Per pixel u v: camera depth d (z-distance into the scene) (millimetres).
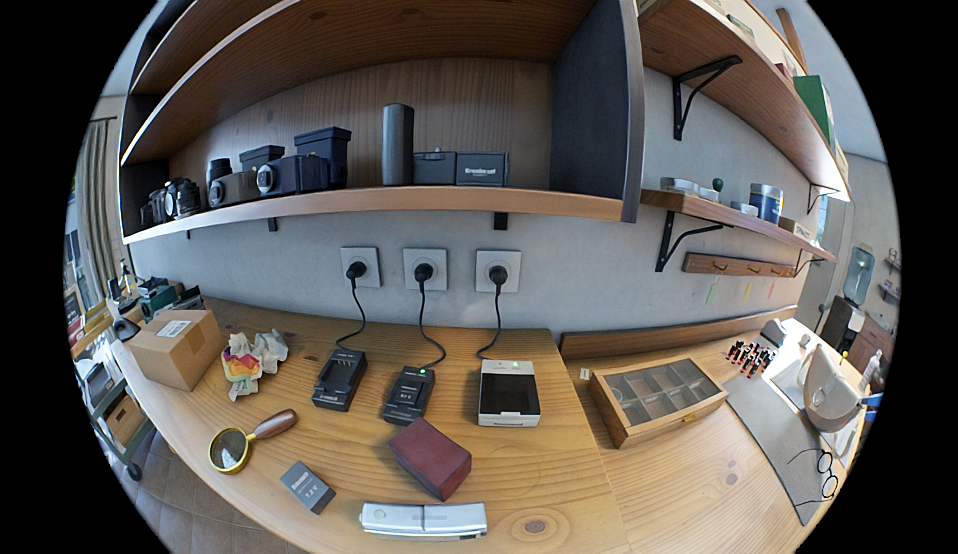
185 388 177
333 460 200
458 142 373
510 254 443
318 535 107
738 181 382
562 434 264
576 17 178
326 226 430
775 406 228
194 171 339
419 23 209
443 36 247
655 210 421
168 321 210
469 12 191
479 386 350
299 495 131
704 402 292
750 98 216
